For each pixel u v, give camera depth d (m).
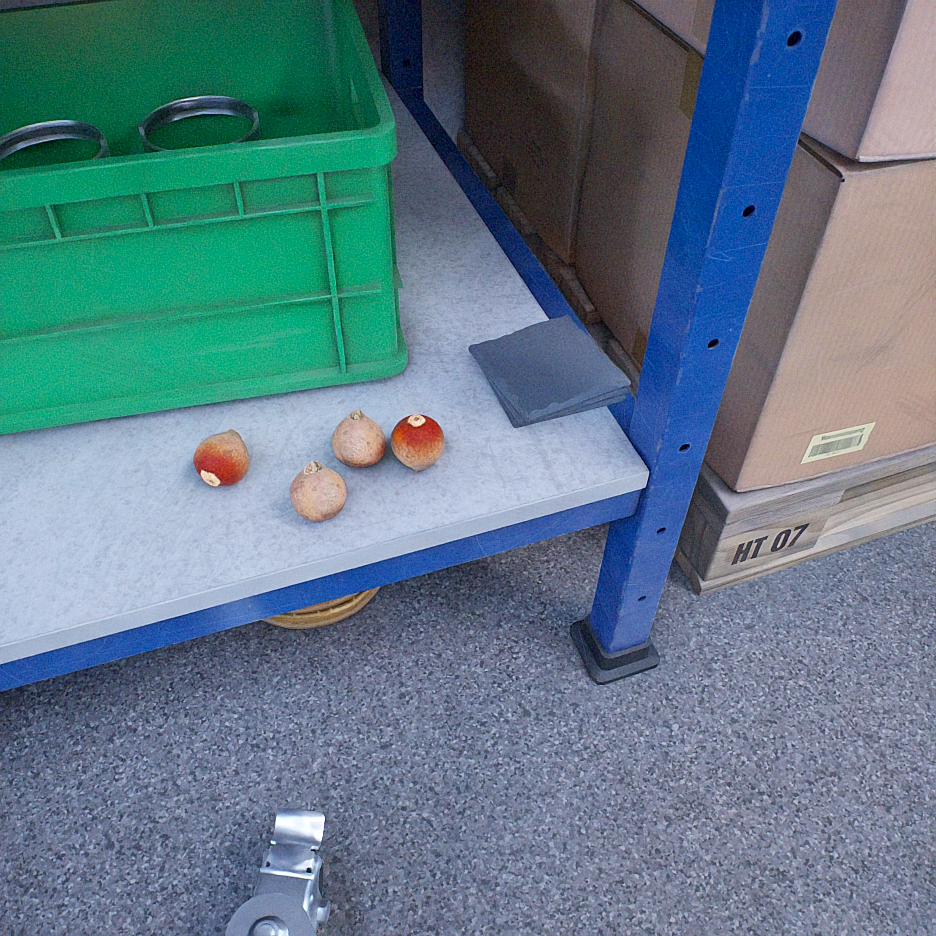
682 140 0.779
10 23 0.720
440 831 0.785
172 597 0.592
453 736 0.846
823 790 0.811
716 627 0.930
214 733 0.845
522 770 0.824
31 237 0.571
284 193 0.591
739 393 0.792
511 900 0.746
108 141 0.814
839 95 0.581
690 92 0.746
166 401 0.690
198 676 0.886
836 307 0.695
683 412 0.628
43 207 0.560
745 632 0.926
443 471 0.669
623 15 0.822
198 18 0.752
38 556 0.613
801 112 0.471
